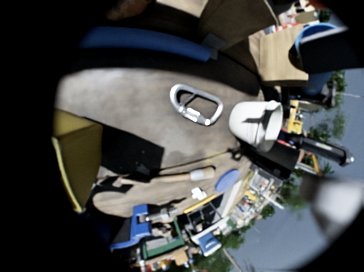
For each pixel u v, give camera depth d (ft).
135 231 0.178
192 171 0.558
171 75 0.348
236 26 0.228
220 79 0.528
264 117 0.433
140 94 0.288
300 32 0.267
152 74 0.292
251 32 0.247
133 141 0.314
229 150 0.856
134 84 0.255
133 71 0.232
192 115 0.436
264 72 0.720
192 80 0.423
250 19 0.175
